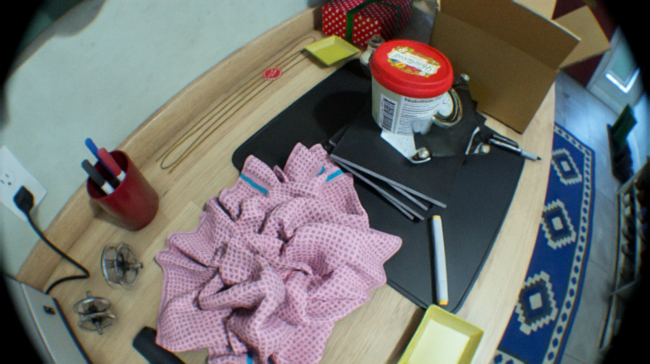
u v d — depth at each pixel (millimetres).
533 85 397
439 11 420
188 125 497
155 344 261
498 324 306
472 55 442
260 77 559
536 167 441
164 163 451
